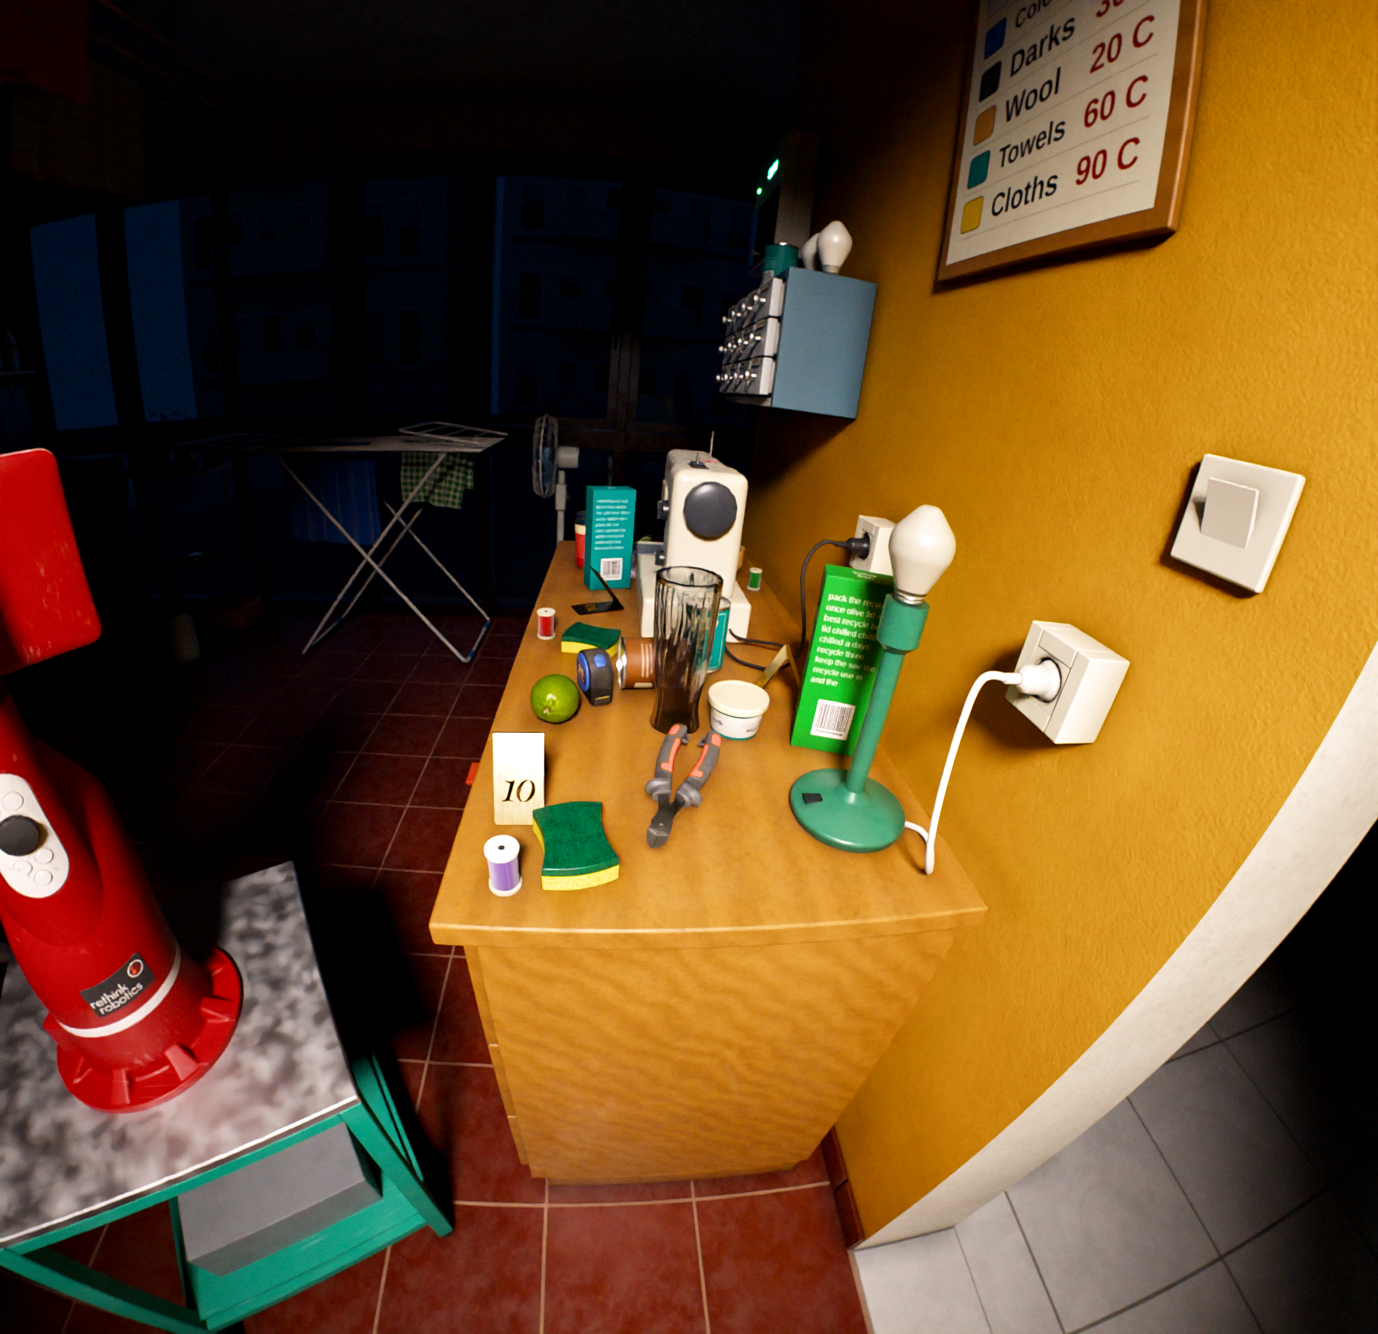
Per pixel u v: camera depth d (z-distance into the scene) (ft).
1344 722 0.783
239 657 7.463
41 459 0.980
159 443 7.572
